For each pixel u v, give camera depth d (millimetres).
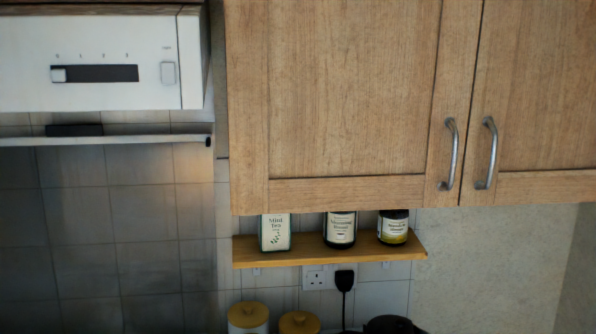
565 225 1554
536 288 1618
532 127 1086
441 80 1021
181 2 917
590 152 1122
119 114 1281
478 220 1513
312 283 1491
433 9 982
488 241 1540
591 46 1043
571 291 1581
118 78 789
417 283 1559
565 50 1039
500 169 1110
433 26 992
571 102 1078
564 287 1615
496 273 1581
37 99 786
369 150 1060
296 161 1048
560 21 1019
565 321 1613
